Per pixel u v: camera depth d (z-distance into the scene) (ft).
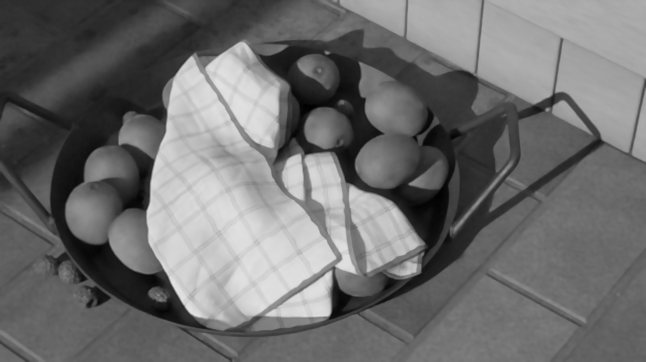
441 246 4.381
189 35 5.133
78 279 4.240
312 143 4.546
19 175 4.614
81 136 4.629
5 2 5.279
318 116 4.564
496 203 4.513
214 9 5.236
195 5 5.254
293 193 4.232
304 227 4.116
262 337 4.135
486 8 4.687
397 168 4.264
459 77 4.954
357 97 4.858
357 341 4.117
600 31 4.313
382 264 4.123
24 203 4.522
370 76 4.828
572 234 4.417
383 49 5.066
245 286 4.169
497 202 4.516
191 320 4.164
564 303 4.215
